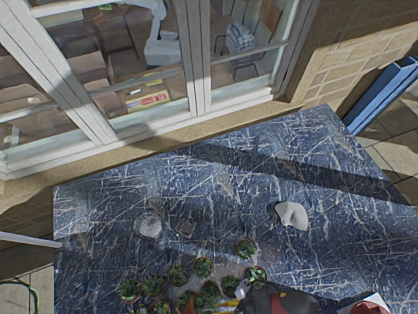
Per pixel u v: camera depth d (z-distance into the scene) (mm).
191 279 1017
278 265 1038
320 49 1208
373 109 1972
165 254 1070
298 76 1393
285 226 1124
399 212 1148
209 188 1231
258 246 1080
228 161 1312
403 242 1077
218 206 1181
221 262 1049
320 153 1327
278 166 1290
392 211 1151
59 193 1233
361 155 1316
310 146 1352
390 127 2493
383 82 1655
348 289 986
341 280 1004
